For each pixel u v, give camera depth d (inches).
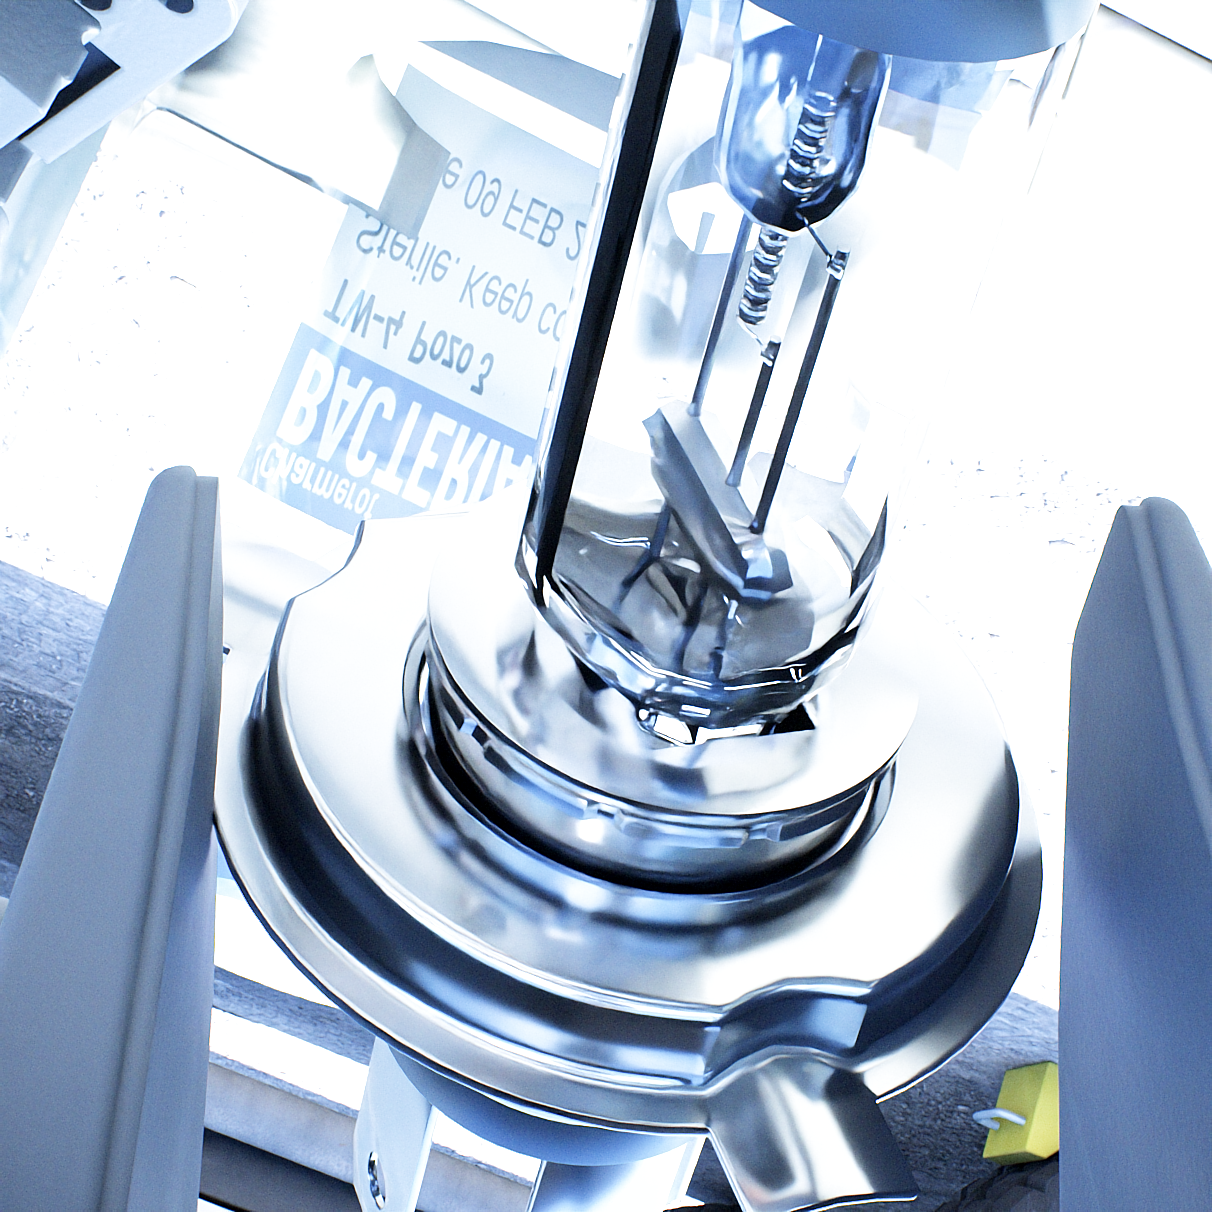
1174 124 14.85
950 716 5.42
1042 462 71.80
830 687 5.08
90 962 4.24
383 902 4.78
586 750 4.82
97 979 4.22
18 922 4.28
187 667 4.65
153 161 15.15
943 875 5.08
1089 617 5.34
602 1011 4.71
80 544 103.64
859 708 5.05
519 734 4.81
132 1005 4.22
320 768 4.96
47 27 8.06
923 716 5.40
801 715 5.13
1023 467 72.41
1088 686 5.34
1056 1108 125.62
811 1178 4.71
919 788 5.24
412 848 4.86
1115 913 5.13
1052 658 83.44
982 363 17.96
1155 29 14.14
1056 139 15.34
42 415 92.37
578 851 4.91
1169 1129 4.85
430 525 5.52
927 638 5.58
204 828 4.83
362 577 5.36
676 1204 195.04
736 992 4.77
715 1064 4.83
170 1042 4.50
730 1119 4.79
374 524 5.48
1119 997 5.11
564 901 4.84
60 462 96.00
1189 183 15.31
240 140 14.59
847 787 4.89
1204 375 17.18
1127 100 14.79
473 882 4.83
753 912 4.91
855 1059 4.95
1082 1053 5.35
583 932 4.79
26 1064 4.12
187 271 78.22
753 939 4.87
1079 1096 5.37
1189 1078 4.74
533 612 5.06
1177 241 15.89
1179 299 16.46
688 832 4.81
